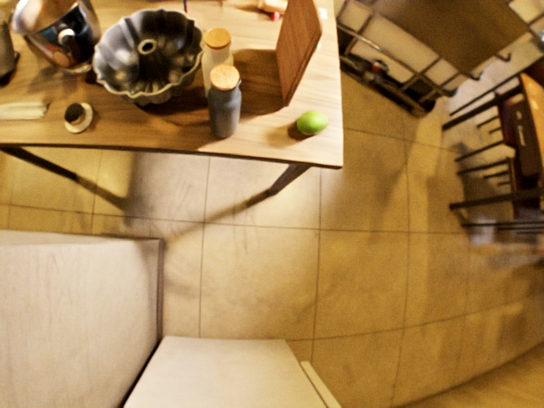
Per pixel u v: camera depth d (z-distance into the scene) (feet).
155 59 1.622
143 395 1.901
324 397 2.147
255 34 2.054
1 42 1.141
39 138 1.616
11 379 0.674
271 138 1.934
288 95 1.841
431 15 2.778
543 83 3.227
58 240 1.469
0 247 0.756
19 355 0.767
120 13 1.876
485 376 4.485
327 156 1.992
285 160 1.940
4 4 1.416
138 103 1.665
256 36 2.053
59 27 1.171
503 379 4.092
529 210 3.578
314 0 1.113
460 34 2.777
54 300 1.130
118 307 2.083
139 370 2.505
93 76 1.761
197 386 2.234
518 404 3.028
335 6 3.564
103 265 1.814
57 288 1.172
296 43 1.479
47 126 1.641
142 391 1.963
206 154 1.876
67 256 1.301
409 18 3.024
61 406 0.982
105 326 1.776
